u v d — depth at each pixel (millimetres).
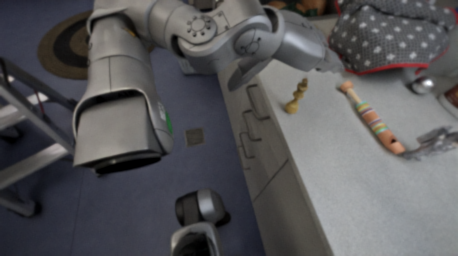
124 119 164
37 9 2235
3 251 1045
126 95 216
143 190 1219
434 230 322
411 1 413
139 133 157
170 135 199
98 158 142
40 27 2062
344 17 463
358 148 397
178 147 1374
